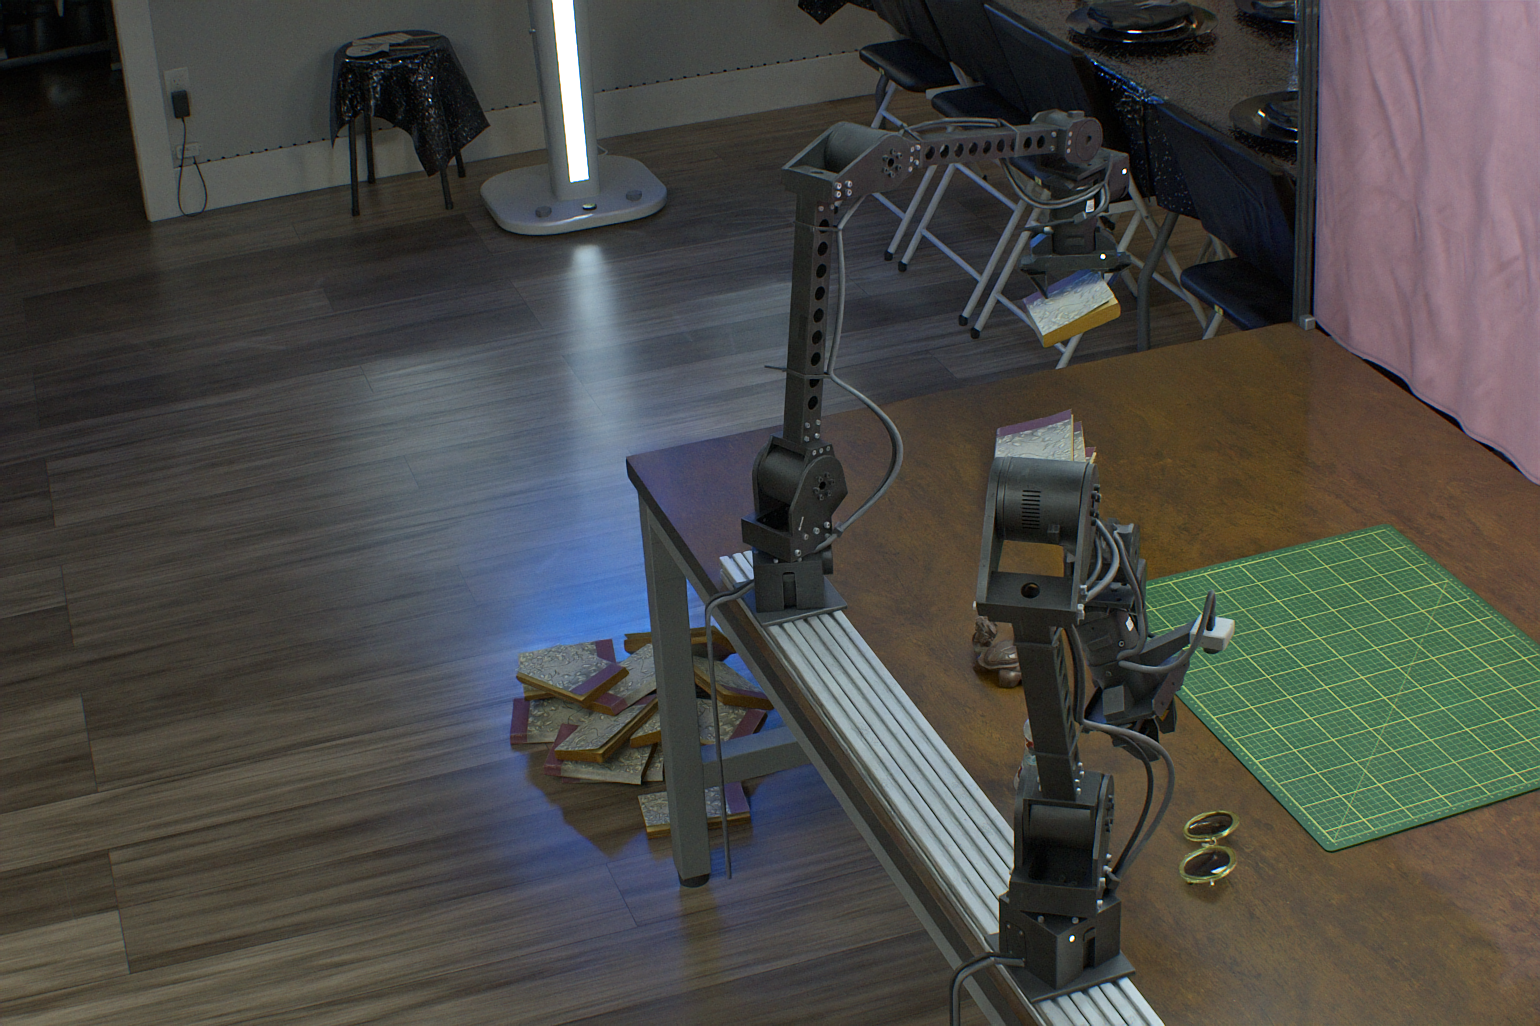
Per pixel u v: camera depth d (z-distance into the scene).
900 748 2.632
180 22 6.400
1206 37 4.993
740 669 4.253
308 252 6.278
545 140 6.342
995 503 1.941
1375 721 2.652
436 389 5.423
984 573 1.935
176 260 6.304
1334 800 2.521
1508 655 2.754
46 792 4.020
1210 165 4.355
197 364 5.653
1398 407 3.374
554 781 3.970
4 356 5.795
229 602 4.589
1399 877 2.395
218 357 5.682
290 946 3.601
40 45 7.701
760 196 6.420
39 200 6.858
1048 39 4.888
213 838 3.872
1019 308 5.627
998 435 3.250
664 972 3.498
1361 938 2.311
